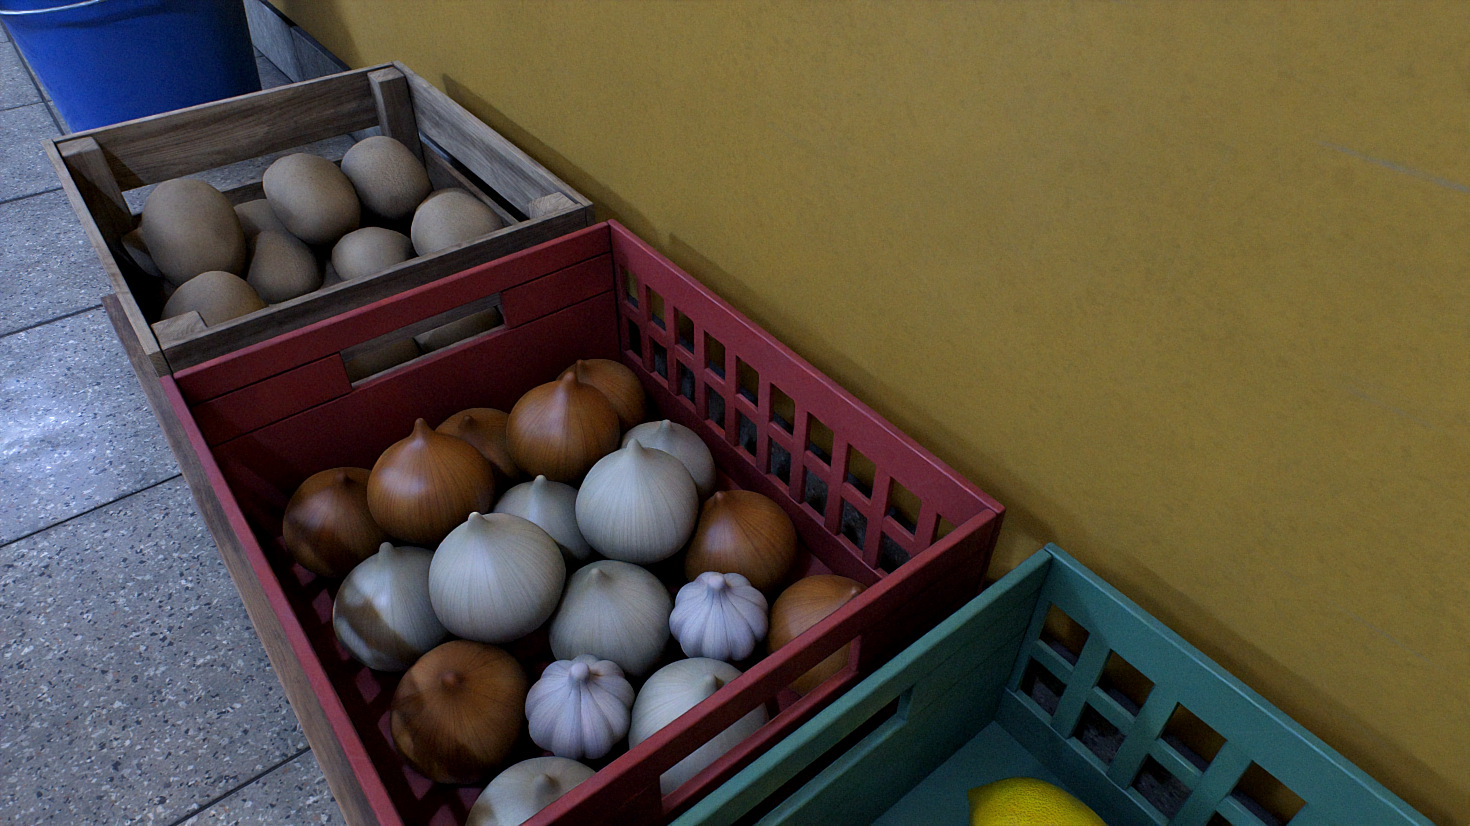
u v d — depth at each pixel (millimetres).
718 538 541
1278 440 359
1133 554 441
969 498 456
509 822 409
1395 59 279
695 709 362
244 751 562
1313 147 306
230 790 545
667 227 670
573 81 694
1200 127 334
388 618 501
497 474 600
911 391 524
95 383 825
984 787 455
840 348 562
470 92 862
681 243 664
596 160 716
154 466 747
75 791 542
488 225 714
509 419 587
